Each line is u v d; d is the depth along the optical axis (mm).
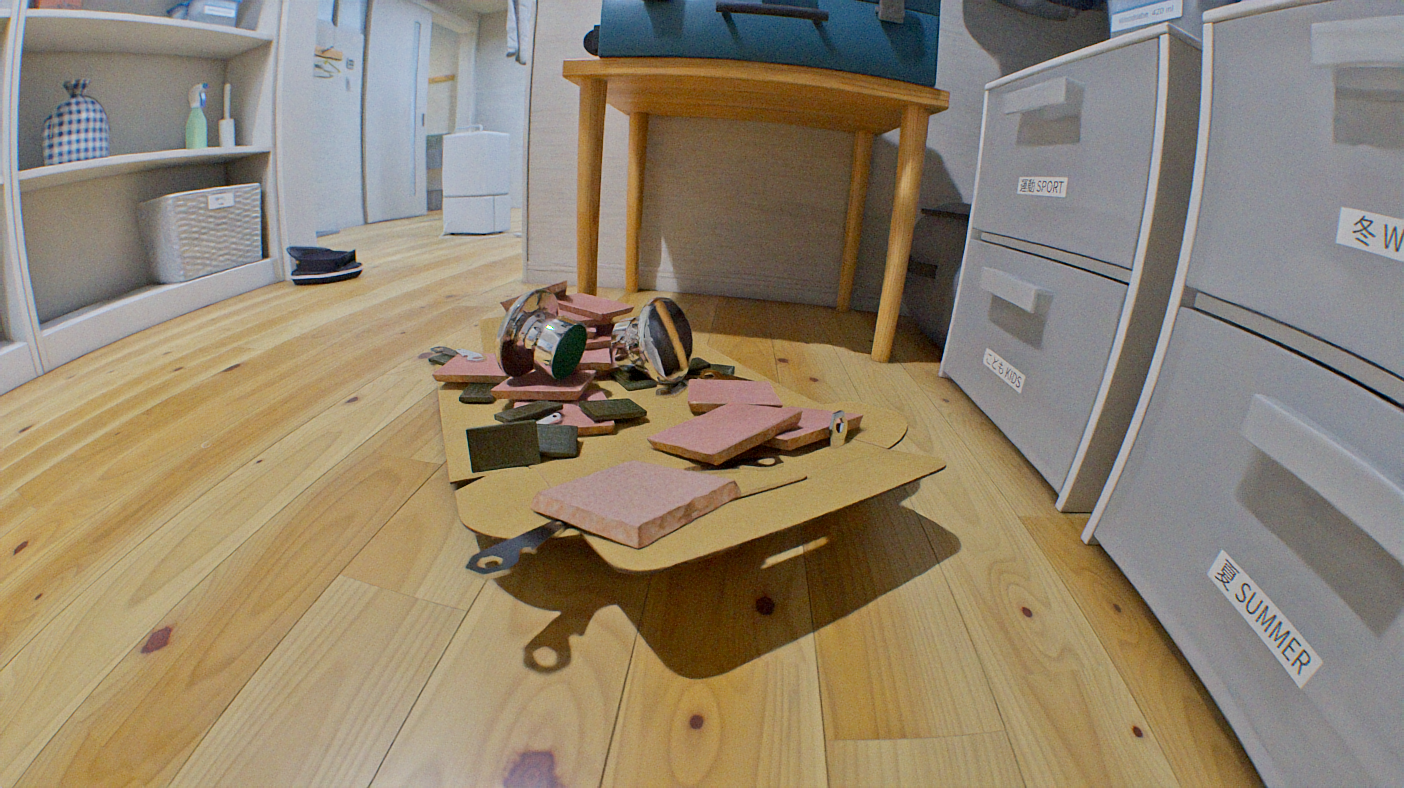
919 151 669
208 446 402
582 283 801
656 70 640
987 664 262
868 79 618
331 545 315
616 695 243
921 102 622
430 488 400
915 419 606
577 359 576
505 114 4729
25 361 448
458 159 2190
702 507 304
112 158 582
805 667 267
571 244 1186
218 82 971
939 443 548
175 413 455
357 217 3323
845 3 571
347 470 407
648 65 637
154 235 840
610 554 256
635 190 1069
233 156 1023
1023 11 797
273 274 1222
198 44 773
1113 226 397
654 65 637
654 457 432
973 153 1009
